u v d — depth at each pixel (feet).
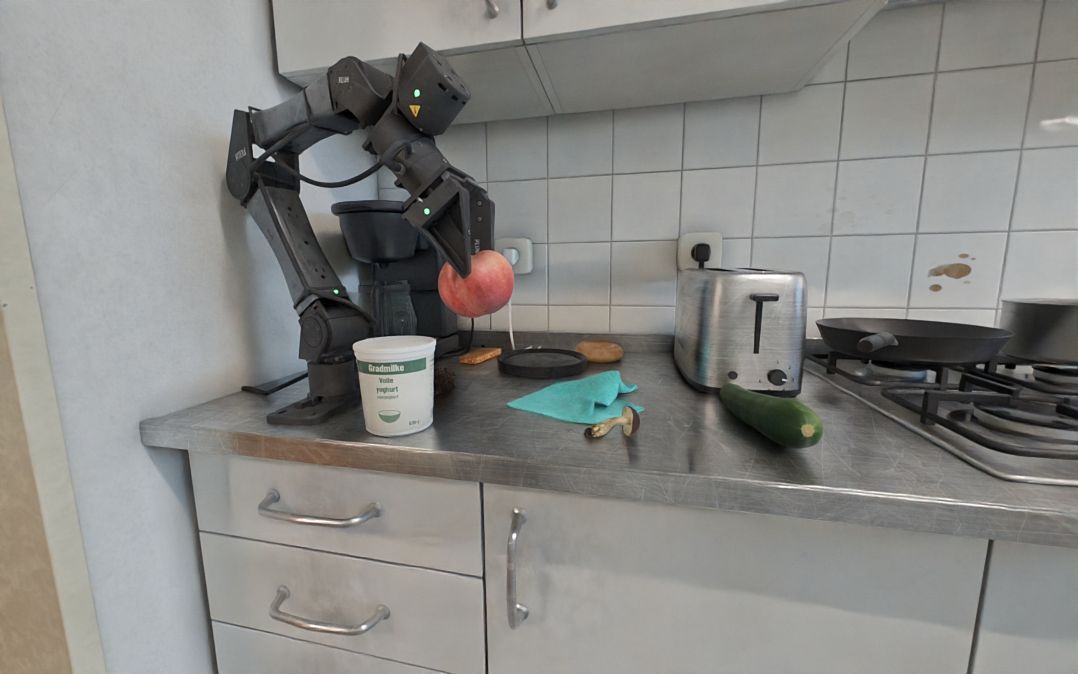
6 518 1.568
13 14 1.441
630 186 3.108
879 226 2.787
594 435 1.619
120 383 1.774
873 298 2.855
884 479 1.289
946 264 2.733
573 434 1.665
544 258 3.333
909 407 1.756
